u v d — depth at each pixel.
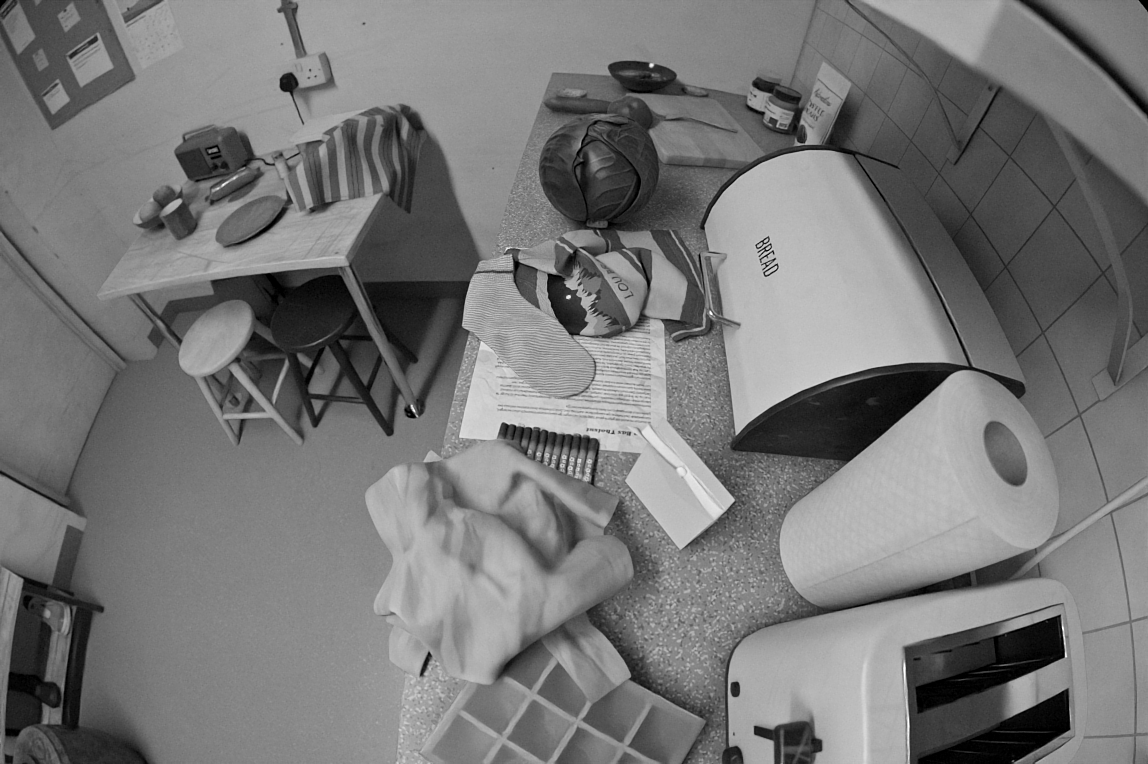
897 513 0.247
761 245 0.450
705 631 0.381
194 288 1.595
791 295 0.400
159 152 0.937
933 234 0.373
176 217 0.798
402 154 0.959
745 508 0.430
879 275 0.348
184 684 1.070
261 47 0.723
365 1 0.673
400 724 0.339
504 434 0.448
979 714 0.175
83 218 1.000
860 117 0.582
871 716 0.182
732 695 0.324
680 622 0.384
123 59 0.570
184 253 0.846
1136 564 0.184
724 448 0.457
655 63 0.853
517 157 1.150
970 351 0.298
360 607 1.232
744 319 0.457
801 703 0.231
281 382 1.334
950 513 0.205
